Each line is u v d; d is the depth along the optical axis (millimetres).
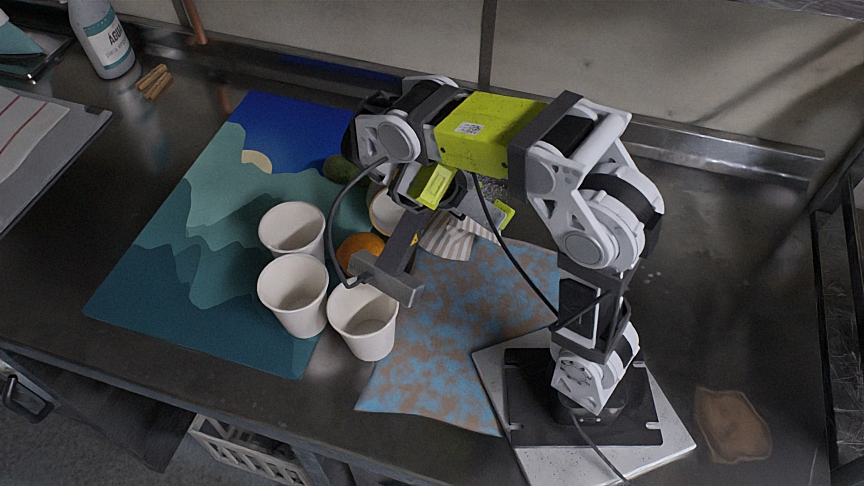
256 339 807
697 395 760
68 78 1152
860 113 875
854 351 838
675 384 769
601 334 604
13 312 840
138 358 796
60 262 892
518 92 1025
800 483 695
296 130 1054
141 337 815
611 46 914
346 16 1023
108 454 1628
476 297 848
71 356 799
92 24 1060
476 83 1041
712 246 901
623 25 882
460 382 772
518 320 825
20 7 1227
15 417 1692
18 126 1058
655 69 921
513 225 928
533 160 449
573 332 597
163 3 1129
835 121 897
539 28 928
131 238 917
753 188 970
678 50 886
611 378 612
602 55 930
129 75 1156
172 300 845
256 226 924
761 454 715
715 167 991
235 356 792
